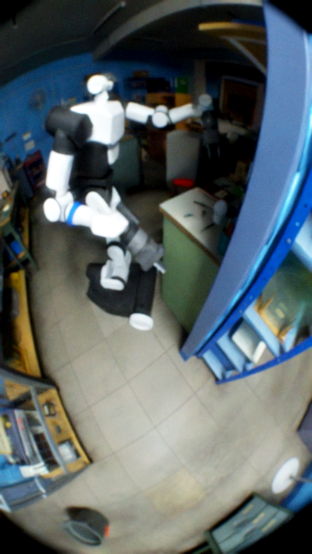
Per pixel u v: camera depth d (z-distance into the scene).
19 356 0.975
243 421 0.864
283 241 0.316
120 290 1.431
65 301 1.583
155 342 1.333
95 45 1.606
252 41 0.114
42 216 2.554
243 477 0.544
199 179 2.381
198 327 0.756
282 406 0.825
